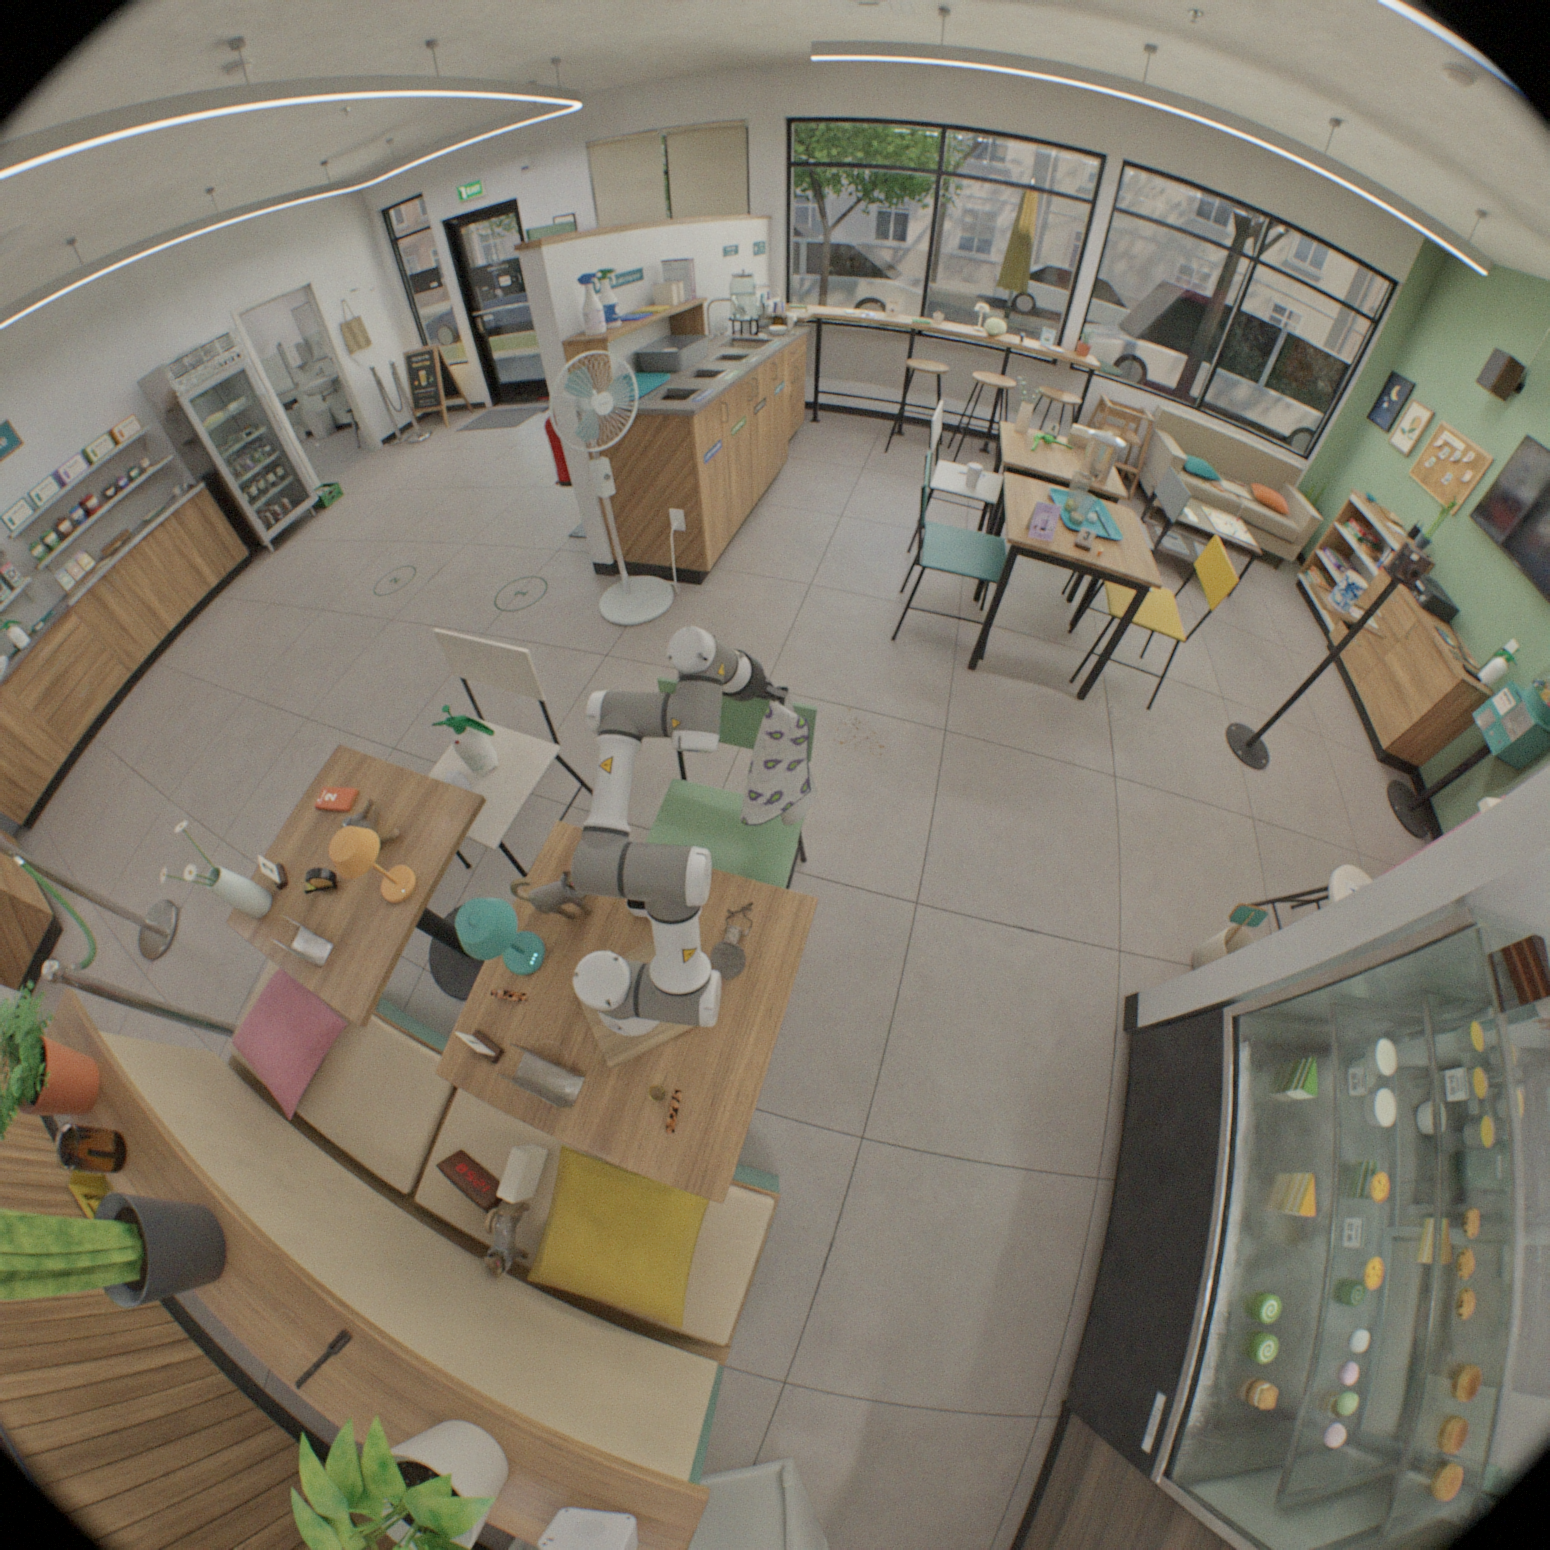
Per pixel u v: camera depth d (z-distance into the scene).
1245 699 2.379
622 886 0.642
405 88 0.944
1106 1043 1.510
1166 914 1.747
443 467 3.968
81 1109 0.444
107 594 2.170
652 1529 0.290
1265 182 1.486
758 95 2.076
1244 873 1.822
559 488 3.493
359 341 3.660
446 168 2.599
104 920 1.602
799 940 1.004
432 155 2.052
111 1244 0.258
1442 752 1.853
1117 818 1.980
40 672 1.786
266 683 2.487
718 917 1.029
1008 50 1.256
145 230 1.187
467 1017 0.903
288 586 3.077
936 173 2.375
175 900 1.709
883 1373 0.995
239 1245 0.424
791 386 3.307
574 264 1.571
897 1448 0.851
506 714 2.281
